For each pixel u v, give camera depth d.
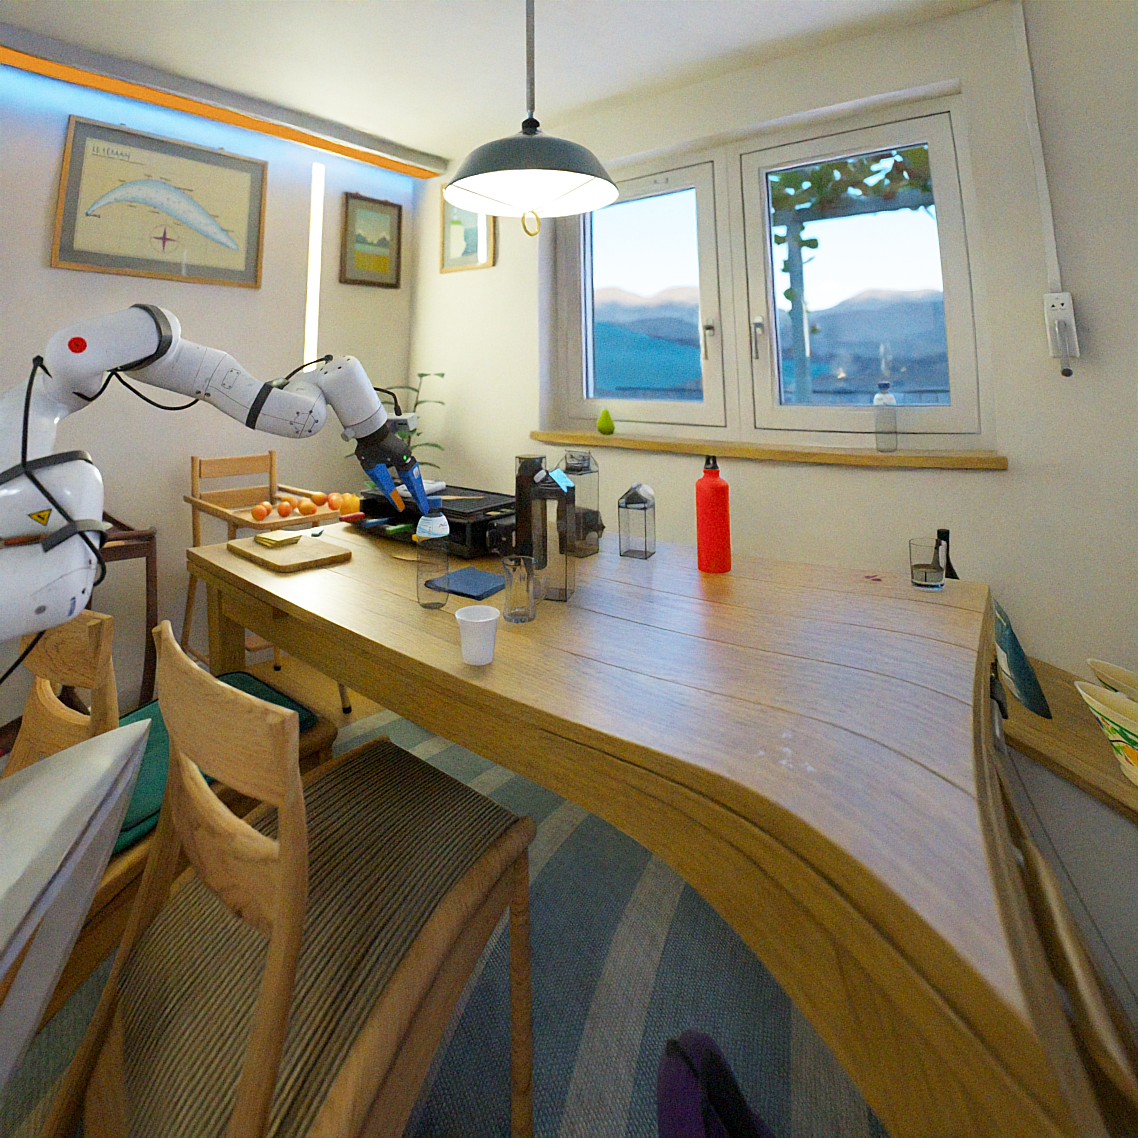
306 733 1.215
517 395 2.750
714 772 0.664
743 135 2.310
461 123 2.724
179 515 2.326
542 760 0.856
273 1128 0.764
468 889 0.876
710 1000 1.279
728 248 2.348
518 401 2.743
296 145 2.878
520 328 2.781
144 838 1.018
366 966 0.826
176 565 2.287
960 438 1.806
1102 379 1.514
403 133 2.837
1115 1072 0.649
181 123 2.486
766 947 0.665
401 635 1.078
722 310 2.337
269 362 2.681
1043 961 0.637
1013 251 1.663
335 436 2.884
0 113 1.993
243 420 0.992
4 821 0.809
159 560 2.241
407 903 0.876
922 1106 0.602
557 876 1.416
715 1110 0.821
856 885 0.584
